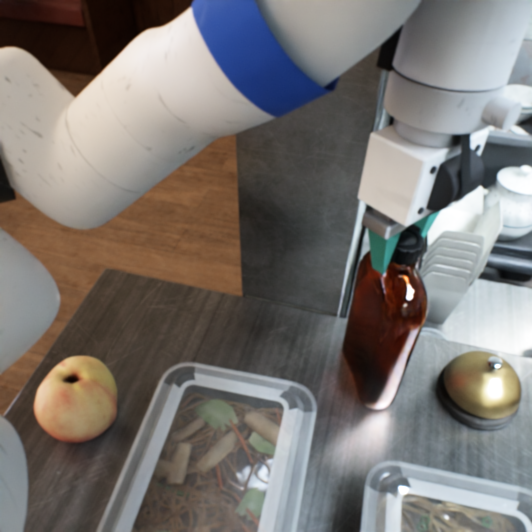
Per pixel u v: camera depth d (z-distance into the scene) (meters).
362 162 0.476
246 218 0.567
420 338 0.619
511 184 1.014
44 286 0.398
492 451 0.521
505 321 0.911
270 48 0.248
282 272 0.615
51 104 0.365
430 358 0.599
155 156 0.355
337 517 0.477
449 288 0.820
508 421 0.534
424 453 0.520
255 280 0.639
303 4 0.242
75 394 0.484
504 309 0.930
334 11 0.243
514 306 0.935
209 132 0.336
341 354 0.602
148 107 0.329
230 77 0.271
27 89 0.355
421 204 0.368
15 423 0.541
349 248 0.558
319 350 0.606
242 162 0.514
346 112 0.445
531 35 1.458
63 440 0.497
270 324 0.633
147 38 0.309
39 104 0.359
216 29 0.256
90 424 0.490
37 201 0.388
